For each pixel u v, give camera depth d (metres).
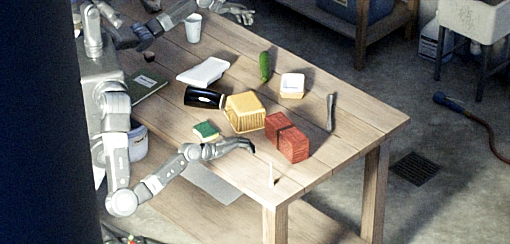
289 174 4.057
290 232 4.743
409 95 5.845
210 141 4.239
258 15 6.562
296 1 6.281
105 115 3.694
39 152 0.987
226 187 4.997
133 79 4.571
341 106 4.369
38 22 0.927
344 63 6.115
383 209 4.584
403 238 4.989
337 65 6.103
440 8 5.637
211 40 4.801
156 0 4.993
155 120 4.366
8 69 0.916
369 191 4.506
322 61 6.142
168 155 5.208
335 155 4.129
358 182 5.312
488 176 5.293
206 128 4.260
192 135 4.275
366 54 6.172
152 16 4.986
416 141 5.535
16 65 0.921
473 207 5.126
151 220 5.182
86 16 3.728
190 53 4.730
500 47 5.869
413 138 5.555
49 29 0.946
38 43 0.935
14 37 0.906
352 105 4.370
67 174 1.040
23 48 0.920
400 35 6.305
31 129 0.966
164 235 5.095
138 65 4.680
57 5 0.954
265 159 4.134
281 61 4.642
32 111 0.959
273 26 6.457
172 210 4.898
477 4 5.427
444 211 5.115
